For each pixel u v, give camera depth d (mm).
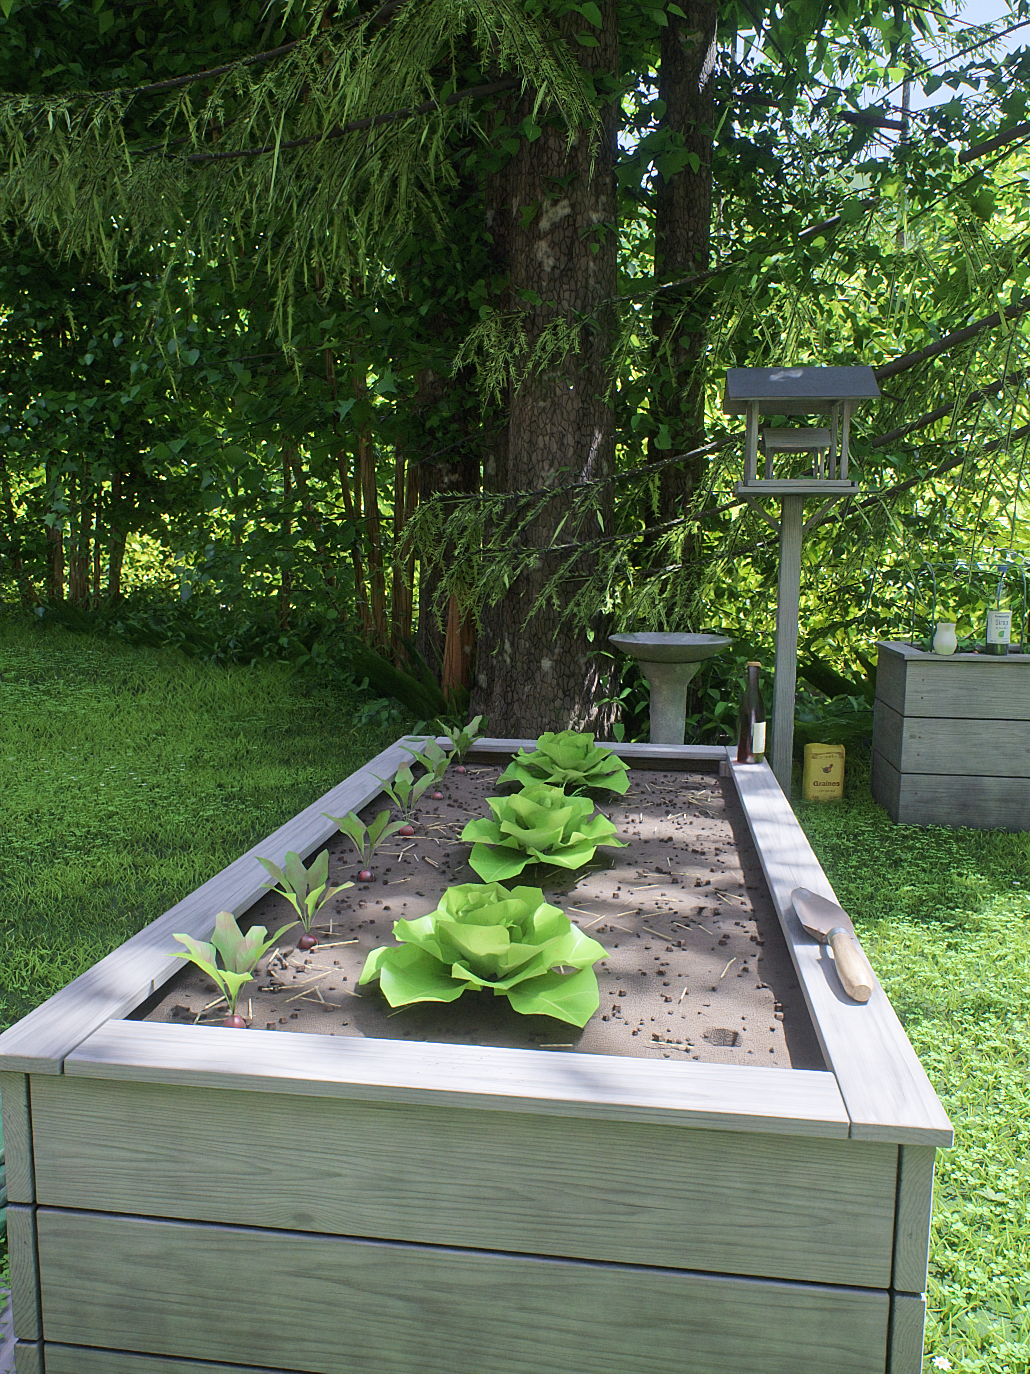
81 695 6307
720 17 6153
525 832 1639
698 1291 932
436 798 2200
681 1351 942
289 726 5397
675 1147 919
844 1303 915
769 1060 1090
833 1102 909
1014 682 3405
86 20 7515
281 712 5704
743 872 1719
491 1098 922
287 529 6159
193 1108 979
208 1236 993
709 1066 970
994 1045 1935
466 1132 944
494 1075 950
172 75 7747
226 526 6579
